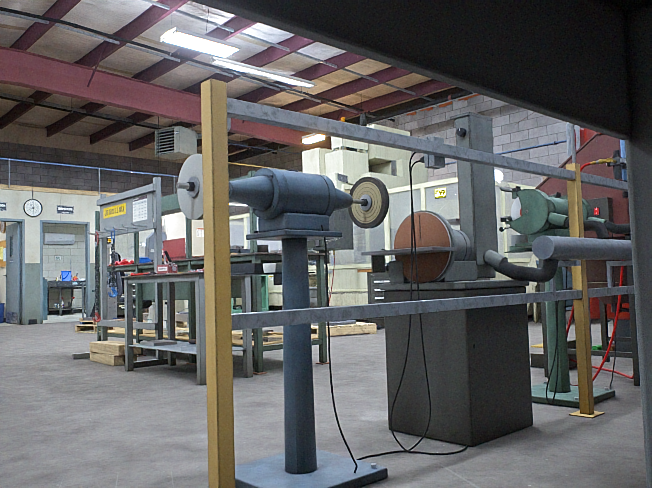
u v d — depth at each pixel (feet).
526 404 8.902
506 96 0.677
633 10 0.916
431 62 0.585
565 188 12.992
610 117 0.860
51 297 56.197
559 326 10.907
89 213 43.409
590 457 7.369
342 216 30.052
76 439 9.054
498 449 7.832
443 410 8.278
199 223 49.385
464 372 8.046
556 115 0.763
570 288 10.150
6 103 49.482
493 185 9.538
